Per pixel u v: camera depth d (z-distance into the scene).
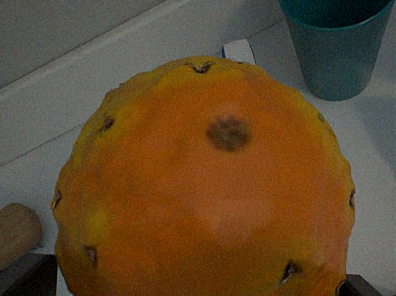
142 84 0.093
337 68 0.266
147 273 0.078
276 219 0.076
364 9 0.283
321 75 0.280
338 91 0.294
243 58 0.274
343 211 0.091
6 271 0.092
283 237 0.077
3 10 0.270
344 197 0.091
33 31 0.291
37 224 0.309
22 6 0.273
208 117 0.081
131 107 0.085
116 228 0.078
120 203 0.079
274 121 0.082
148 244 0.077
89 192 0.085
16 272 0.092
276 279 0.077
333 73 0.272
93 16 0.299
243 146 0.079
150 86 0.088
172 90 0.085
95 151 0.085
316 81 0.291
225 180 0.076
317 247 0.081
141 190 0.076
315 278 0.085
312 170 0.082
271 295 0.078
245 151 0.078
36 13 0.281
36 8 0.278
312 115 0.090
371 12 0.278
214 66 0.090
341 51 0.248
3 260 0.298
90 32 0.309
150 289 0.081
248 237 0.075
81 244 0.083
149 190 0.076
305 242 0.078
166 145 0.079
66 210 0.092
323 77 0.281
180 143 0.078
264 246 0.075
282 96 0.090
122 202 0.079
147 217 0.076
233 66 0.093
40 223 0.316
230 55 0.278
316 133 0.086
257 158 0.078
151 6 0.310
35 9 0.278
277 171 0.078
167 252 0.076
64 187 0.094
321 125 0.089
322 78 0.283
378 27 0.238
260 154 0.078
